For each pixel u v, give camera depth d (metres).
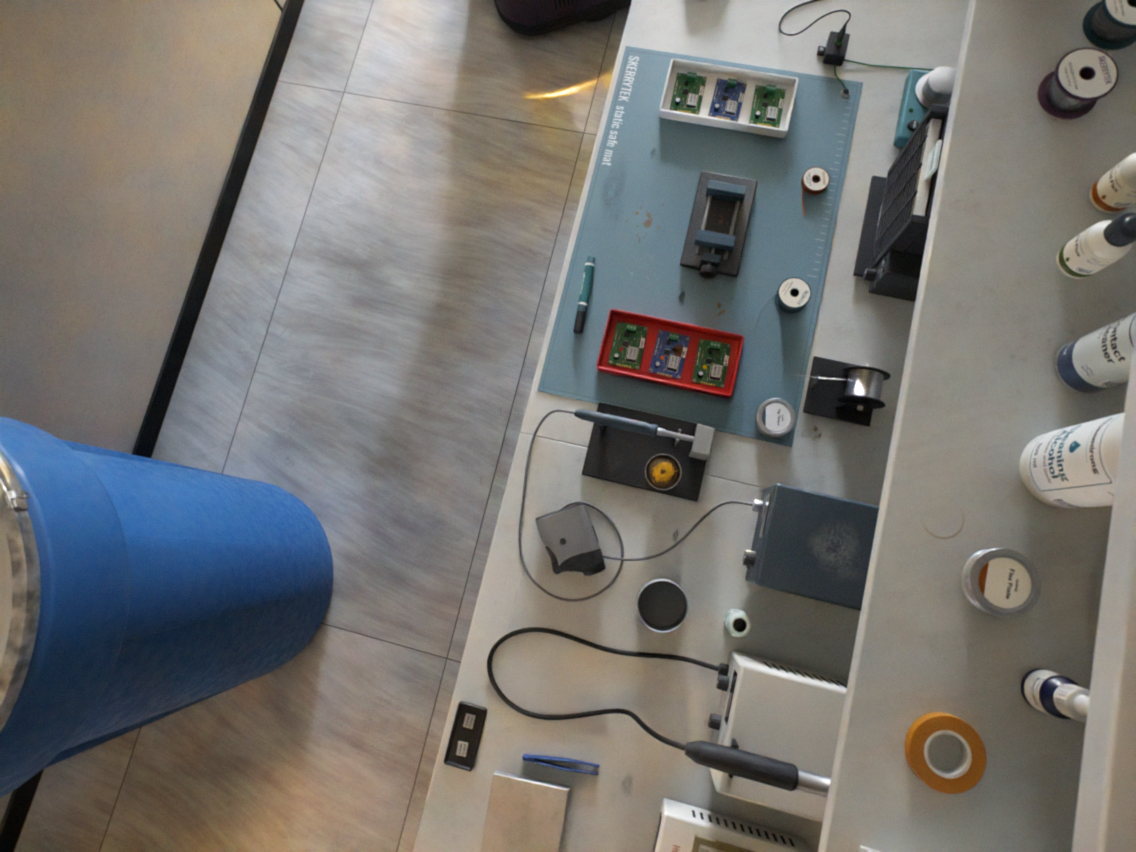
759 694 0.878
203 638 1.290
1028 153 0.674
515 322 1.923
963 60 0.698
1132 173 0.609
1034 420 0.631
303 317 1.981
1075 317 0.644
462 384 1.906
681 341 1.084
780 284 1.066
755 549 0.981
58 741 0.985
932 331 0.653
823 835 0.597
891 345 1.063
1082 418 0.628
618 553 1.046
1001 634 0.603
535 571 1.052
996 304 0.652
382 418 1.909
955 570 0.615
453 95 2.061
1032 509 0.618
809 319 1.079
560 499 1.067
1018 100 0.684
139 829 1.779
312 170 2.059
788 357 1.072
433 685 1.776
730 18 1.182
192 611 1.219
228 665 1.434
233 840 1.754
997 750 0.588
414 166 2.032
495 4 2.010
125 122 1.641
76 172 1.546
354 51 2.117
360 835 1.729
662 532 1.046
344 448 1.904
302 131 2.085
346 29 2.133
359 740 1.768
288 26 2.114
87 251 1.616
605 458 1.063
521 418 1.875
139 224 1.744
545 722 1.014
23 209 1.448
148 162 1.730
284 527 1.636
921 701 0.600
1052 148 0.673
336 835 1.734
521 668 1.030
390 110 2.071
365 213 2.020
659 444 1.059
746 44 1.171
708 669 1.007
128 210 1.702
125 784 1.801
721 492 1.048
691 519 1.045
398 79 2.087
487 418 1.883
